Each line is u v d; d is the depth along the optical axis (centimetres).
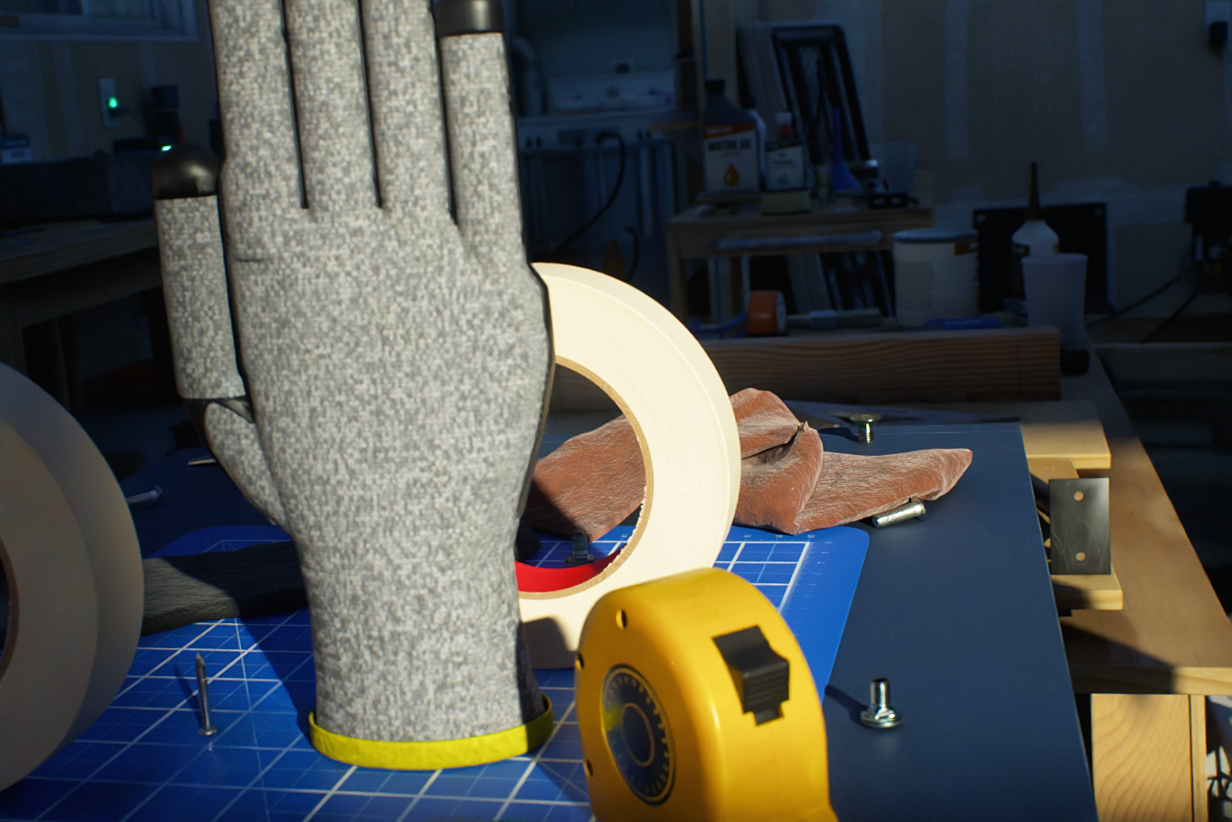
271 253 42.8
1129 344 423.4
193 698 50.8
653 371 48.0
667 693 35.7
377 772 44.3
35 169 307.0
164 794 43.9
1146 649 94.3
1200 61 476.5
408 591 43.3
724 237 266.3
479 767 44.1
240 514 73.7
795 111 452.7
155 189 44.0
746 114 295.6
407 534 43.2
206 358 44.7
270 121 42.2
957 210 500.8
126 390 361.8
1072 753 42.8
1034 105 489.1
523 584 51.2
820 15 496.3
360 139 42.1
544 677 50.4
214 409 44.7
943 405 148.1
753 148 296.3
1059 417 140.0
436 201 42.0
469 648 43.9
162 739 47.7
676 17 505.6
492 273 42.0
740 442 66.6
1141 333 465.7
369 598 43.5
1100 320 461.4
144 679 52.8
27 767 43.3
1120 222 491.5
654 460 48.6
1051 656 49.6
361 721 44.5
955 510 65.8
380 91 41.5
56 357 347.7
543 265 50.0
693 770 35.3
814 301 449.0
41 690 42.6
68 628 42.0
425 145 41.6
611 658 37.9
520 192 42.0
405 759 44.0
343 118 41.7
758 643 35.7
